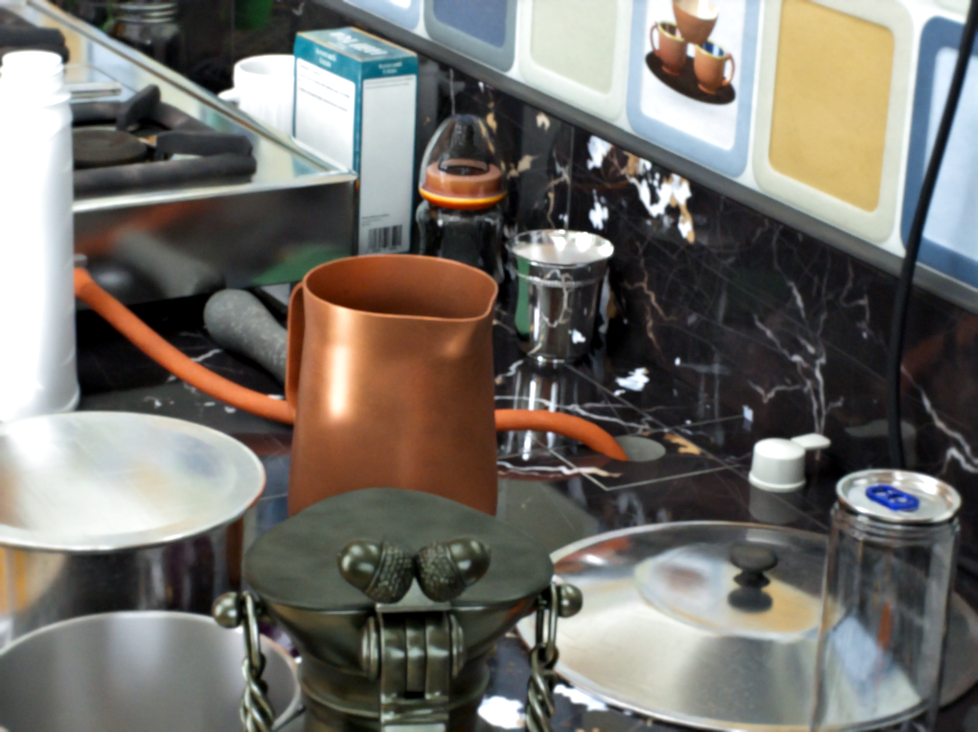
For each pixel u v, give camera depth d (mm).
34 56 1492
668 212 1653
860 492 1096
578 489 1479
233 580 1216
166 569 1168
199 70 2335
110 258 1646
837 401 1514
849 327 1493
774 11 1542
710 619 1267
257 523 1410
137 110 1825
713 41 1607
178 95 1926
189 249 1675
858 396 1494
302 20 2119
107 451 1244
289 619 867
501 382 1645
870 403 1485
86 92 1888
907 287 1408
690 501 1470
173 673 1115
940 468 1434
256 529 1402
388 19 2011
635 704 1218
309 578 877
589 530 1423
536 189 1804
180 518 1173
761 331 1575
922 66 1424
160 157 1754
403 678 844
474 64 1886
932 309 1421
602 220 1728
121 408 1568
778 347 1561
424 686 851
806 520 1451
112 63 2015
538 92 1812
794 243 1531
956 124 1406
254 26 2209
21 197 1478
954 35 1396
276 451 1513
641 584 1305
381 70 1825
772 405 1575
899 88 1445
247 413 1571
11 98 1480
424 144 1950
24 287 1499
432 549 840
